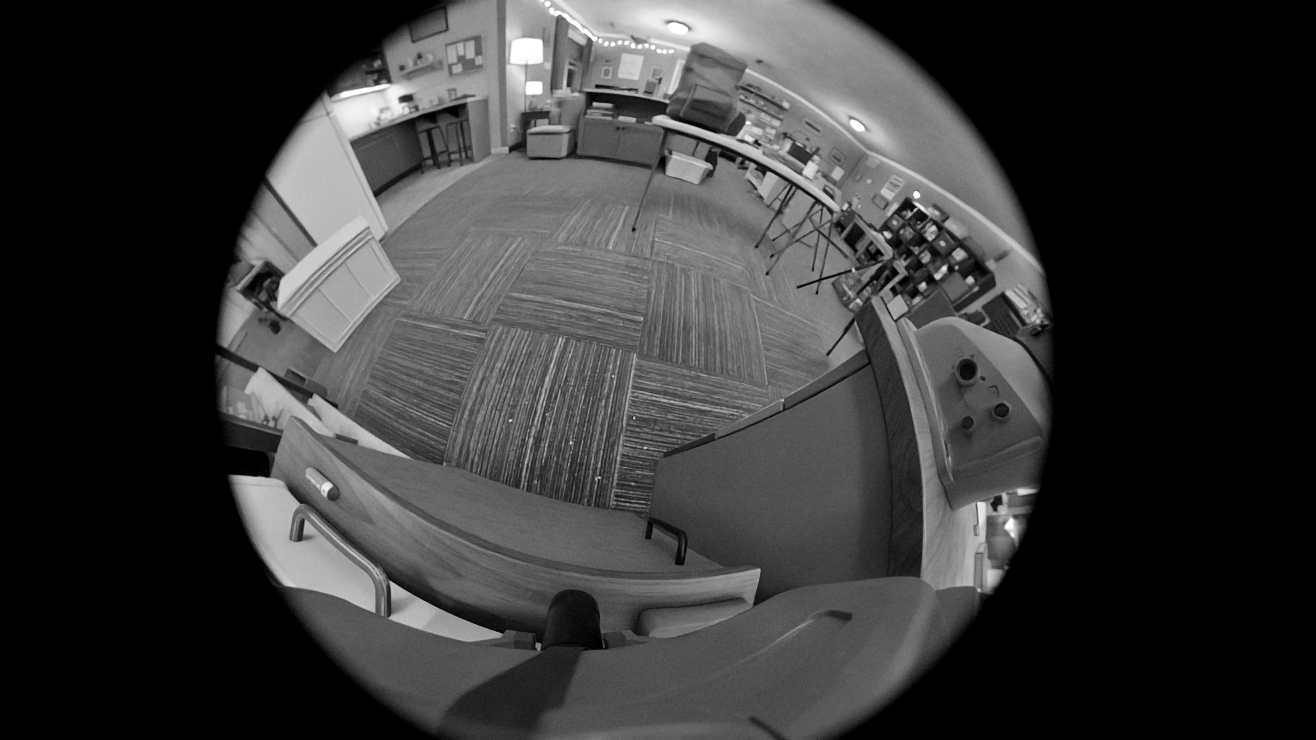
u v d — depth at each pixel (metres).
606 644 0.058
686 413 0.859
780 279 1.443
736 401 0.924
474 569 0.098
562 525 0.295
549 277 1.007
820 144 2.562
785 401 0.259
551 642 0.053
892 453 0.094
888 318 0.132
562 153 1.748
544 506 0.424
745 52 1.075
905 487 0.074
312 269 0.304
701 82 0.437
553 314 0.926
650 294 1.072
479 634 0.059
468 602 0.083
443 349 0.759
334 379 0.522
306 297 0.313
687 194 1.791
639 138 1.622
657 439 0.798
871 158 2.021
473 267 0.959
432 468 0.347
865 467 0.121
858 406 0.146
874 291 0.860
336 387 0.515
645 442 0.786
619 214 1.361
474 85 0.905
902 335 0.126
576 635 0.060
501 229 1.120
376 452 0.212
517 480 0.645
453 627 0.054
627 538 0.288
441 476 0.318
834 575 0.100
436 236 1.025
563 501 0.591
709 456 0.422
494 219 1.160
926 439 0.079
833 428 0.171
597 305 0.986
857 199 2.847
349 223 0.451
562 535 0.239
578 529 0.293
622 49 1.621
